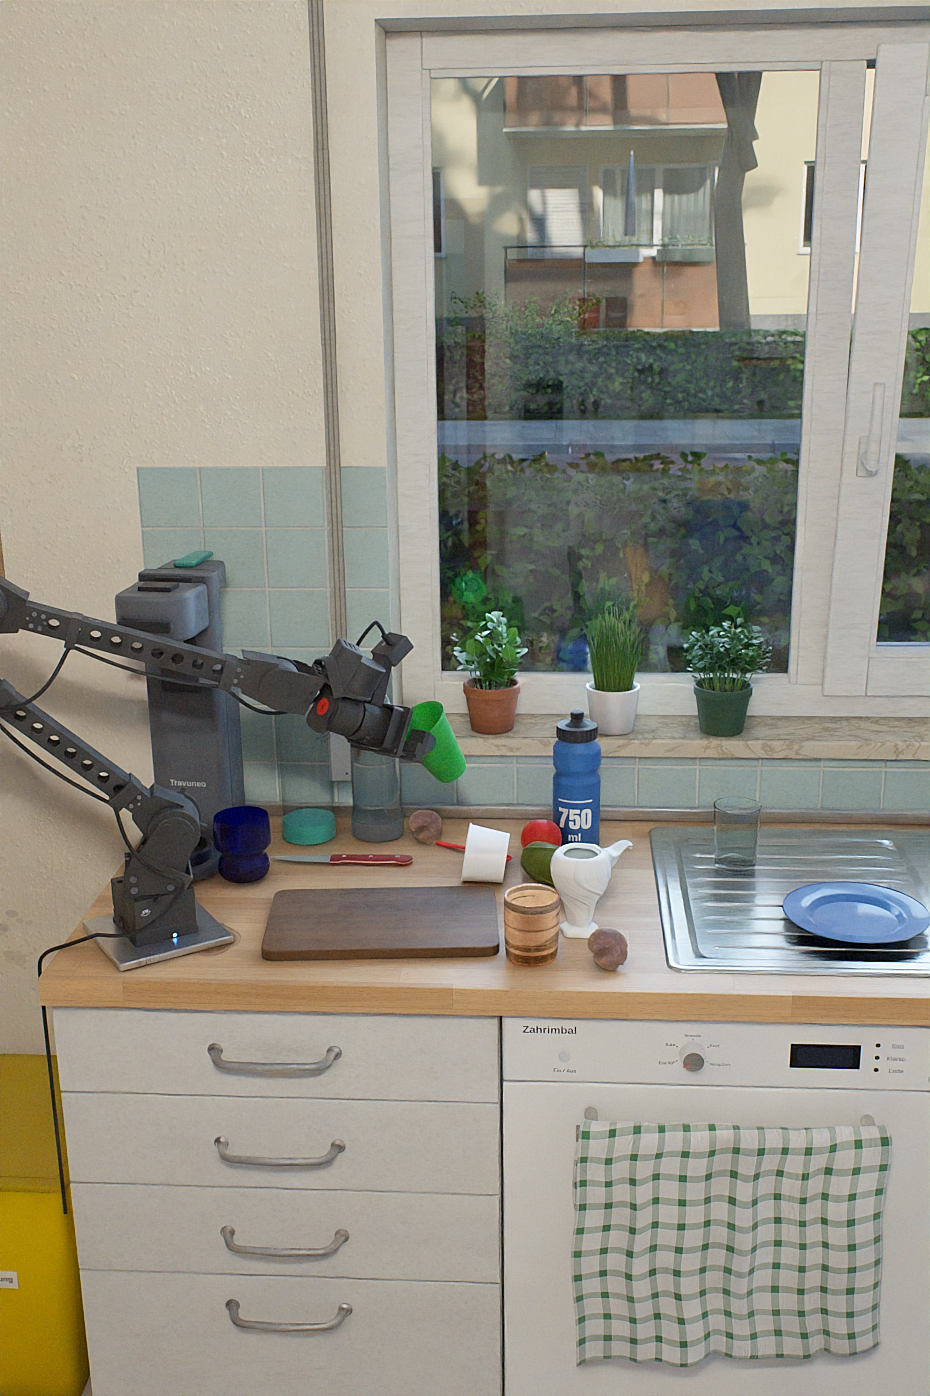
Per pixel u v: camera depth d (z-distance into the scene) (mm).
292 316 2247
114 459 2330
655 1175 1898
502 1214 2073
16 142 2201
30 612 1864
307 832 2335
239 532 2350
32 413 2317
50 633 1877
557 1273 2025
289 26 2129
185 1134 2000
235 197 2202
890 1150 1862
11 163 2210
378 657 2029
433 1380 2091
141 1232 2051
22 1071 2573
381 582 2358
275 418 2294
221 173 2194
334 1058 1936
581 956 1962
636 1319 1954
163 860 1968
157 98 2169
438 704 2099
